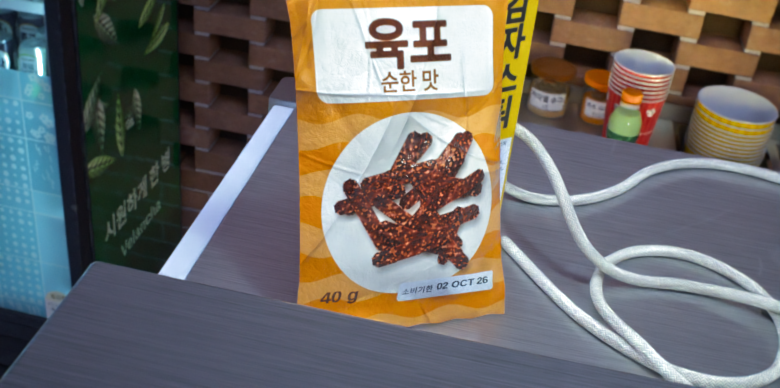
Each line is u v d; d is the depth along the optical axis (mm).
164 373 279
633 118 1902
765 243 547
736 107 2190
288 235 505
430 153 421
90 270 315
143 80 2235
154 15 2222
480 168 433
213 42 2461
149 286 311
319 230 421
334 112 408
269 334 298
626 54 2015
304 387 280
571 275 502
